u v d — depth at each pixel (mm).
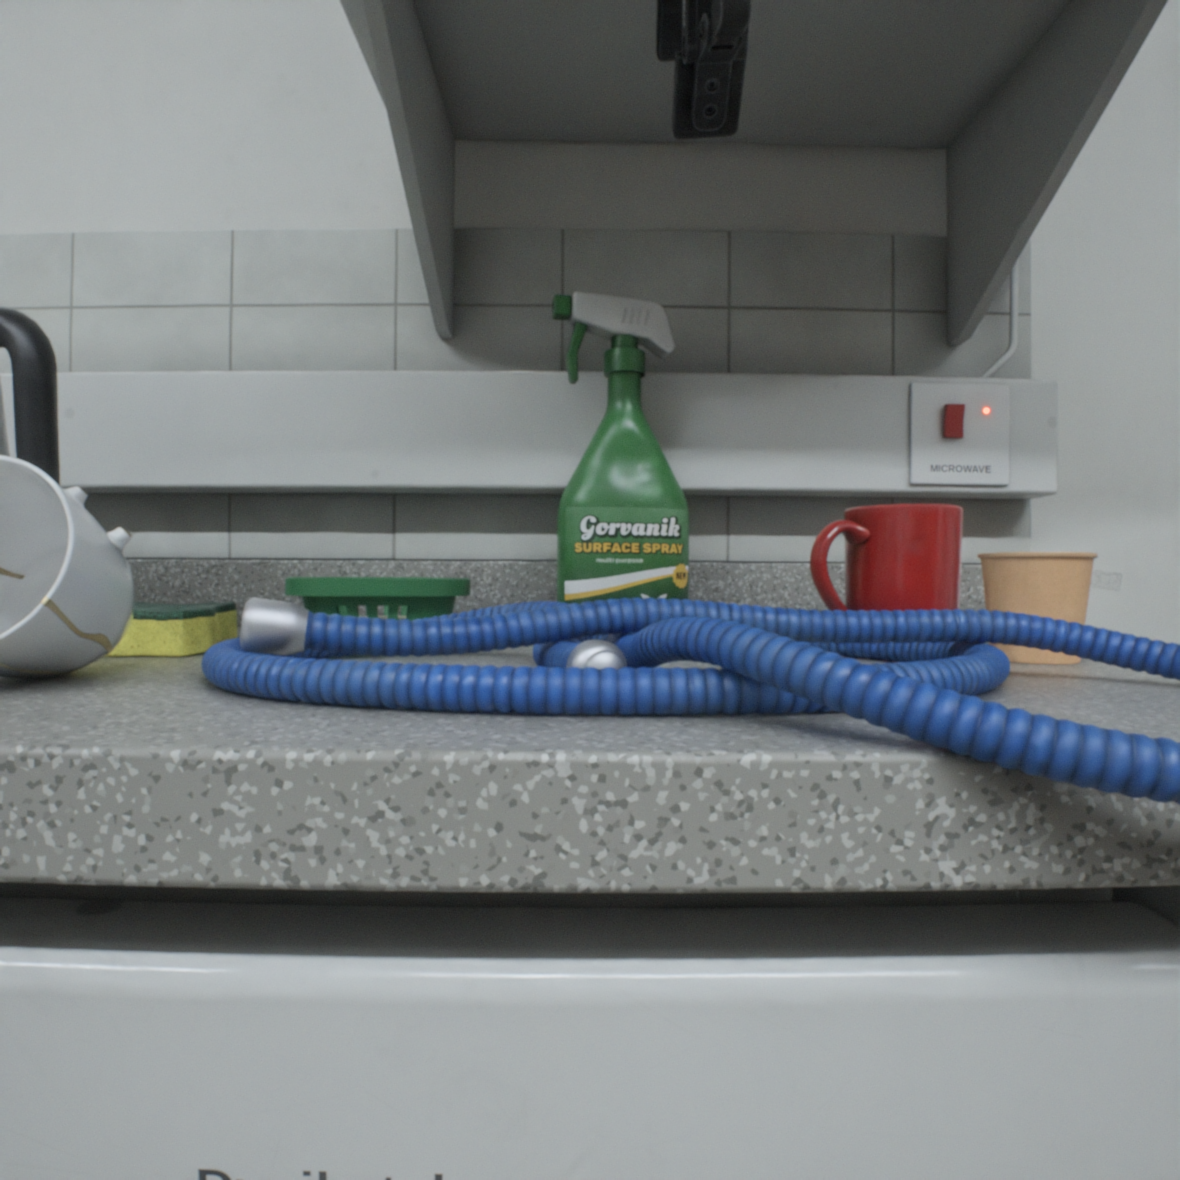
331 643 317
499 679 260
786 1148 225
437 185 630
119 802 207
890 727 214
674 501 625
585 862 208
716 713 263
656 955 232
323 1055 223
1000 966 228
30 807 207
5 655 299
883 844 209
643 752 210
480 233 713
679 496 630
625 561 613
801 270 716
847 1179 225
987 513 722
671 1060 224
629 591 614
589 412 672
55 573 381
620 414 624
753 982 225
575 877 208
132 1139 223
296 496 716
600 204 721
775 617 366
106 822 207
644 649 300
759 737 229
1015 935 241
